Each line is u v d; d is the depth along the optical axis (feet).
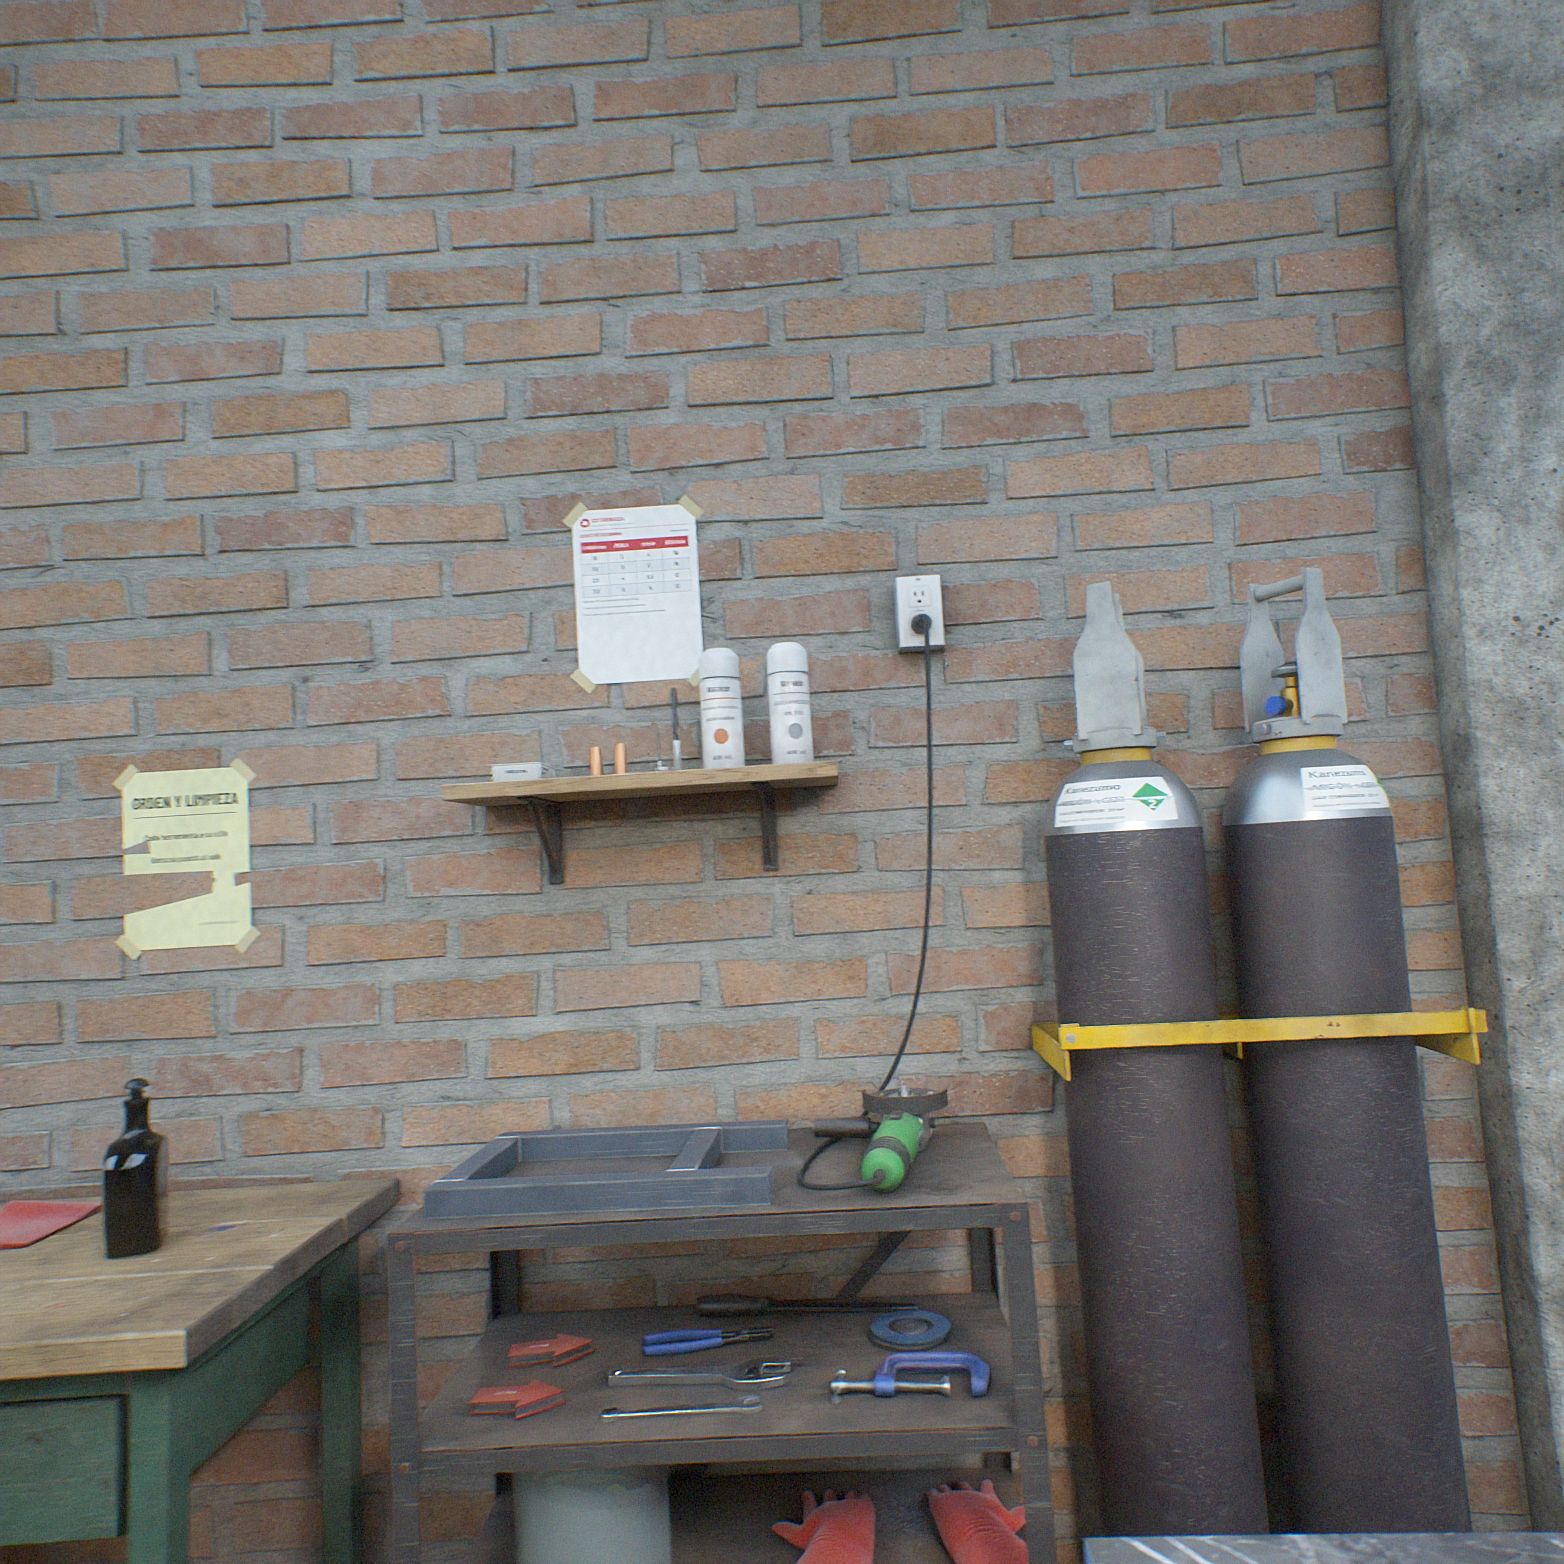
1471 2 6.179
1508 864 5.886
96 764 6.588
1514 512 5.999
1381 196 6.463
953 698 6.408
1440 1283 5.458
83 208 6.803
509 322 6.649
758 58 6.695
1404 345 6.422
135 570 6.665
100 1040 6.485
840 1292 6.168
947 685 6.414
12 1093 6.486
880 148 6.614
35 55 6.887
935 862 6.341
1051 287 6.520
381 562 6.605
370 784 6.524
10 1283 5.026
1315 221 6.477
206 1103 6.448
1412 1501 5.252
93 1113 6.473
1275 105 6.529
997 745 6.380
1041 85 6.610
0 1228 5.799
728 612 6.483
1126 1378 5.433
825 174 6.634
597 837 6.447
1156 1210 5.385
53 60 6.880
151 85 6.832
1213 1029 5.327
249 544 6.631
